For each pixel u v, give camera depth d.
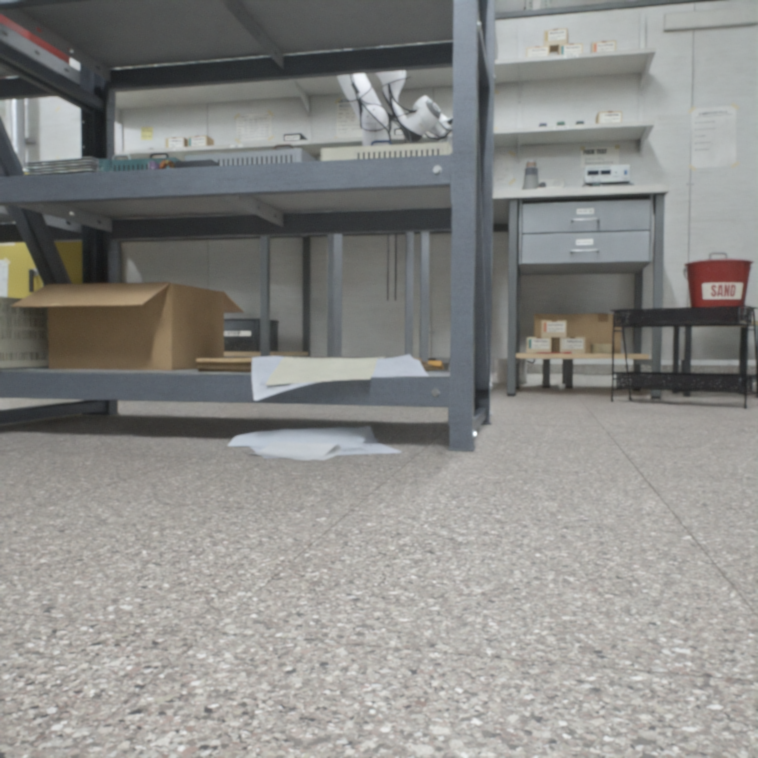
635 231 3.204
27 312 2.080
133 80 2.258
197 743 0.391
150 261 4.462
